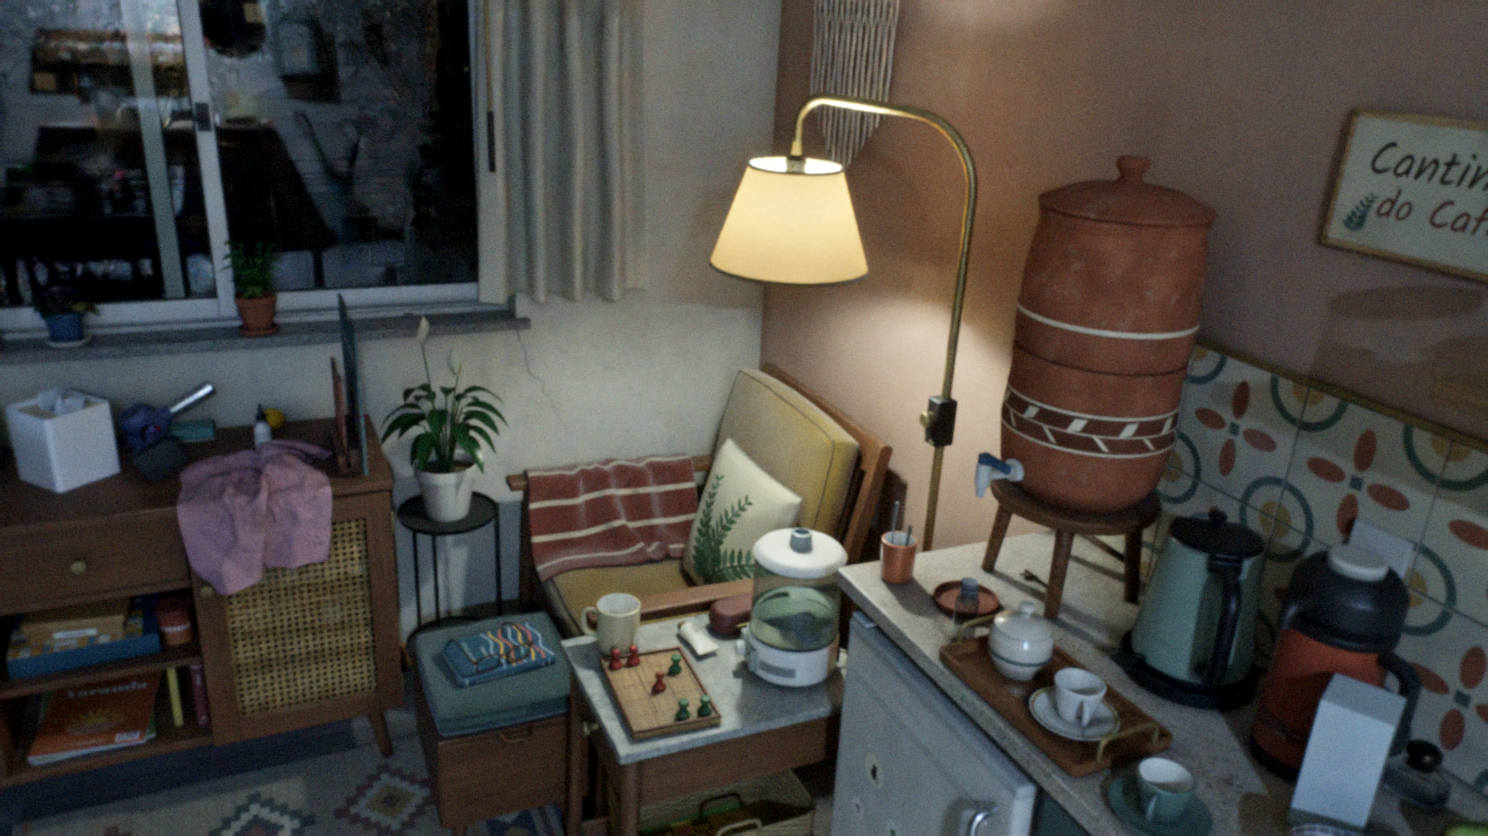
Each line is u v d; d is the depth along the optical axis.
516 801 2.292
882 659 1.686
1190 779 1.256
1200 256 1.496
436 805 2.286
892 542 1.761
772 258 1.939
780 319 2.957
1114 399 1.528
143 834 2.362
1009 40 1.991
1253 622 1.469
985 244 2.113
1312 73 1.455
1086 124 1.836
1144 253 1.459
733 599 2.155
